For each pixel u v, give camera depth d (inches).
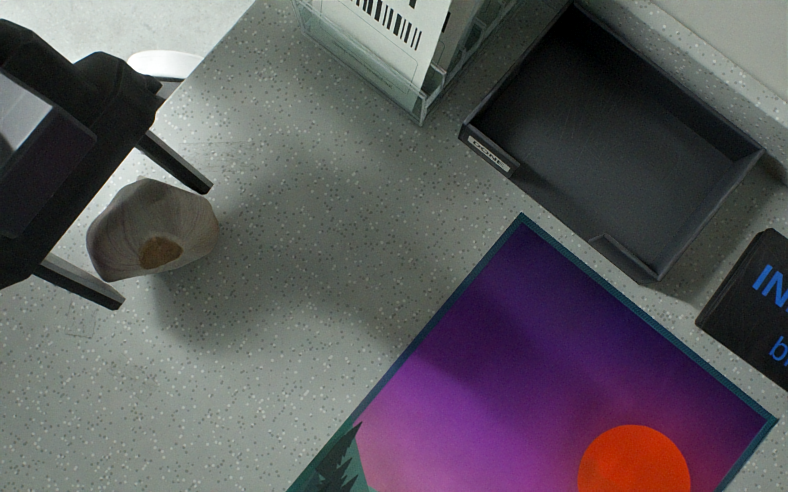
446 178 15.42
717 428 14.71
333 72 15.72
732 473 14.59
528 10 15.89
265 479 14.65
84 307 15.08
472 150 15.50
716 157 15.35
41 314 15.07
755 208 15.33
